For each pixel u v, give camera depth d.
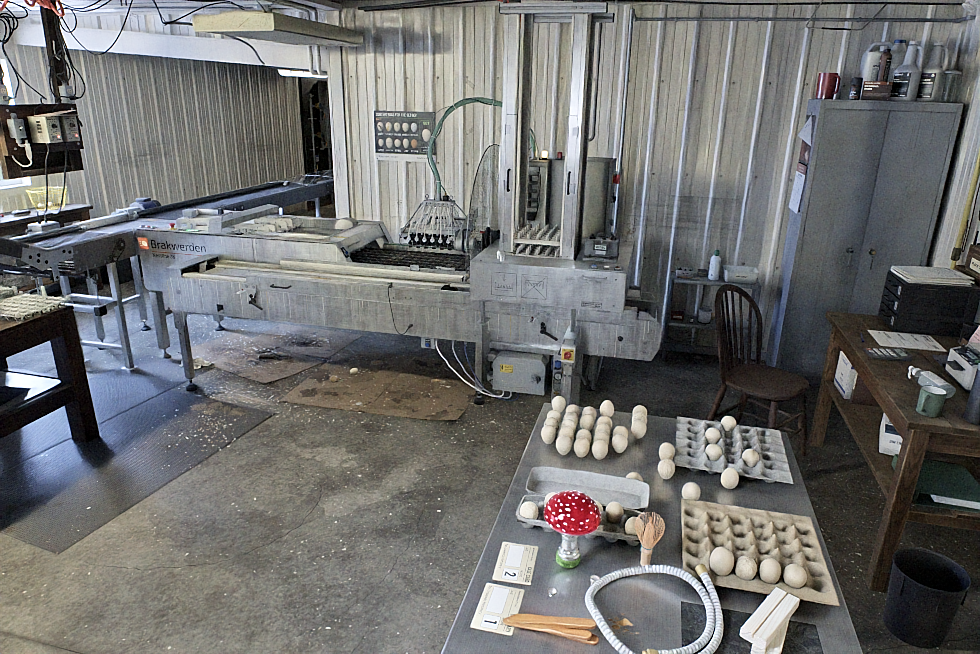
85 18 5.307
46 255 3.755
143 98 7.008
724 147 4.468
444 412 3.953
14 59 5.558
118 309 4.333
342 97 4.975
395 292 3.575
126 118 6.803
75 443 3.516
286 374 4.432
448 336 3.597
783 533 1.486
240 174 8.757
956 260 3.605
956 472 2.569
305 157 10.318
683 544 1.441
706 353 4.943
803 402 3.432
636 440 1.927
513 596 1.314
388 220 5.236
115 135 6.697
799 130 4.322
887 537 2.479
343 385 4.289
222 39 5.051
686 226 4.696
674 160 4.574
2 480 3.166
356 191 5.226
